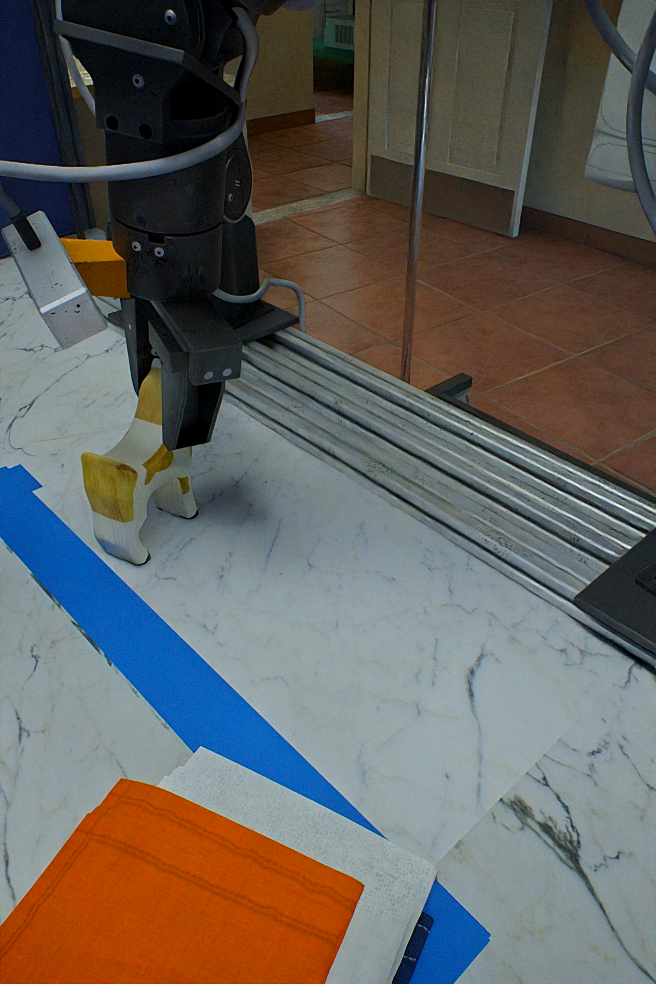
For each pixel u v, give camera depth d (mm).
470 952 299
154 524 510
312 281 2916
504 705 393
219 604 451
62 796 352
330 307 2725
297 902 302
